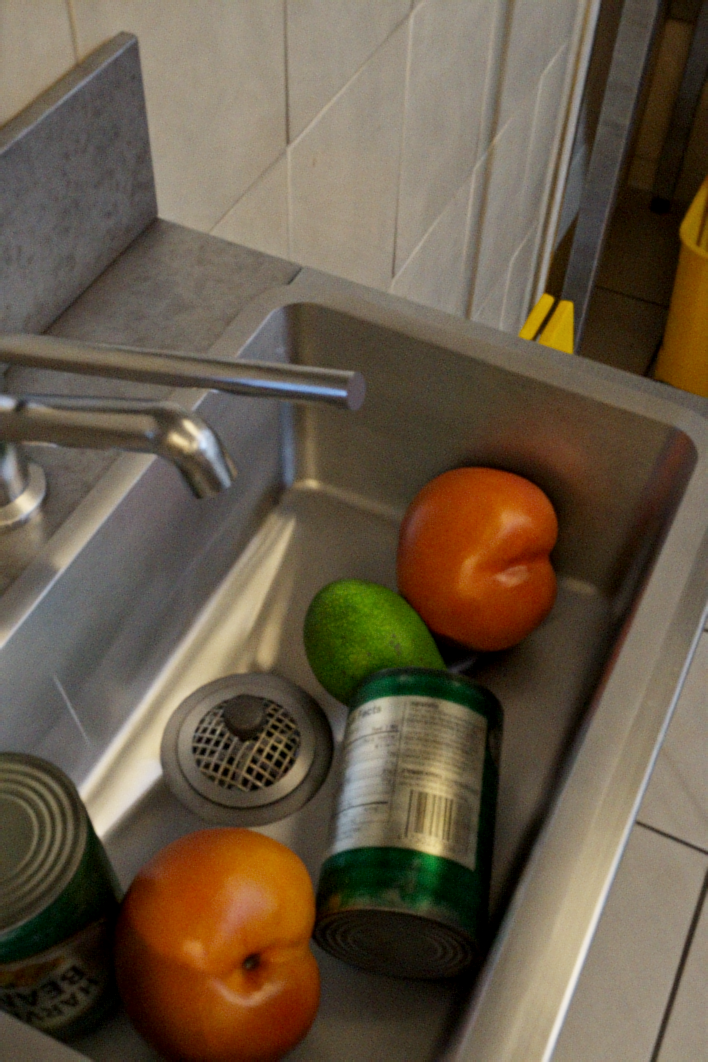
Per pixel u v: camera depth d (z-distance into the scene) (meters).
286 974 0.447
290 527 0.662
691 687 1.496
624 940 1.291
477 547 0.554
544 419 0.577
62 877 0.414
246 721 0.545
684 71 1.918
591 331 1.914
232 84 0.687
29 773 0.440
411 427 0.619
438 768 0.493
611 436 0.566
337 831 0.491
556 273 1.856
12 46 0.502
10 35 0.498
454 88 1.062
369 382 0.611
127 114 0.572
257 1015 0.436
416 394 0.603
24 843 0.422
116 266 0.607
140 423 0.413
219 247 0.619
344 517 0.668
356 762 0.506
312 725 0.582
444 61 1.011
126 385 0.553
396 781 0.489
